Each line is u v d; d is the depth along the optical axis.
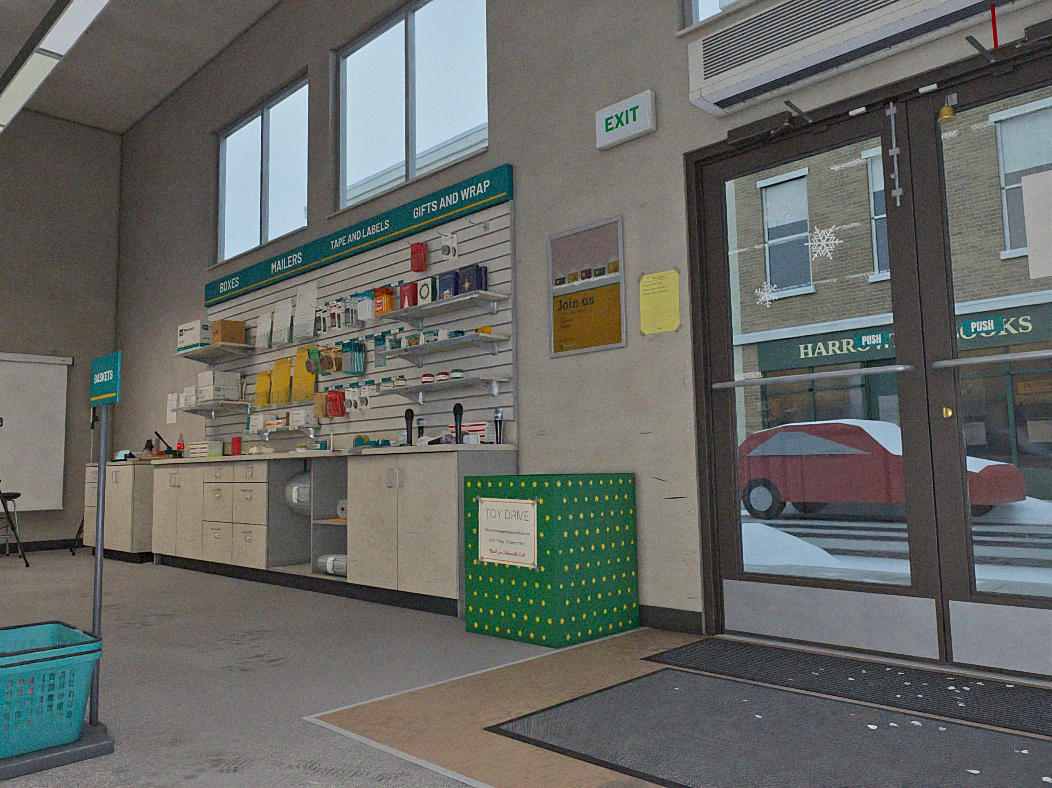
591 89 4.062
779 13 3.084
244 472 5.509
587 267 4.010
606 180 3.957
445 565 3.963
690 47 3.369
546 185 4.247
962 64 2.852
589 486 3.471
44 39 4.267
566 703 2.473
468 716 2.373
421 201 4.926
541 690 2.633
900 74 2.983
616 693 2.562
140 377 8.162
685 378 3.567
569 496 3.373
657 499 3.634
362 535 4.478
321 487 4.975
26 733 2.042
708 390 3.540
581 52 4.126
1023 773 1.846
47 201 8.368
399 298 5.081
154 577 5.772
